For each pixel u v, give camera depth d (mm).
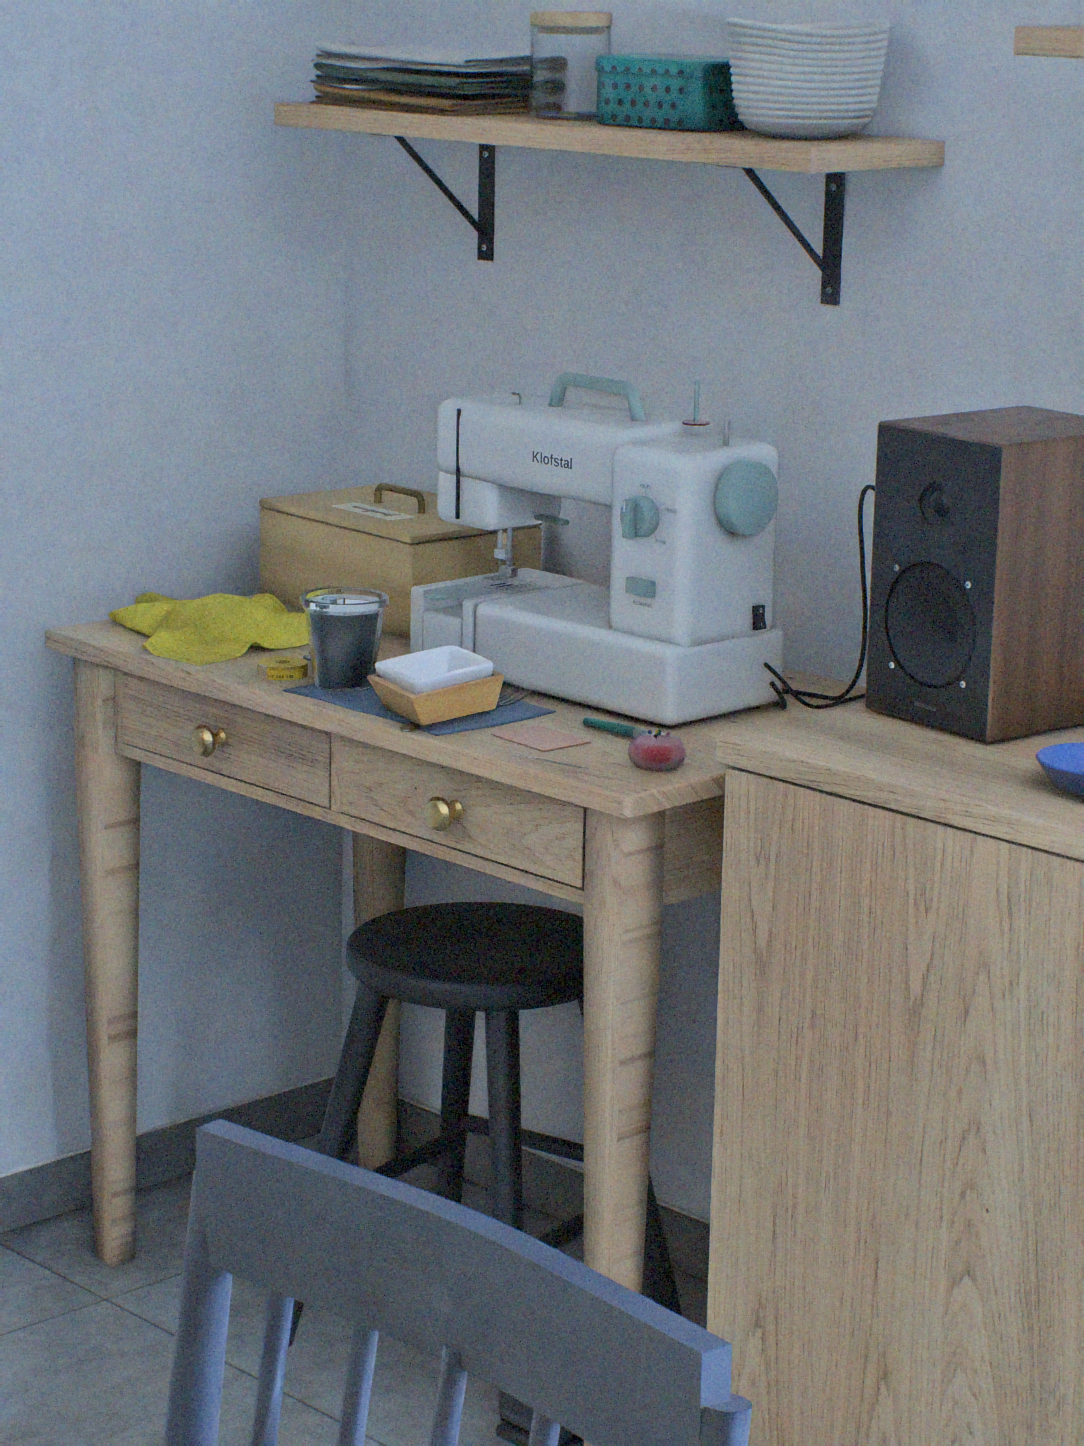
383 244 3772
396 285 3766
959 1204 2728
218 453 3749
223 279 3705
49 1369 3393
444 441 3300
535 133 3275
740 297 3375
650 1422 1474
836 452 3313
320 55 3539
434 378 3744
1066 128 3040
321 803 3250
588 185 3512
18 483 3559
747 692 3164
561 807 2991
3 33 3434
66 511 3612
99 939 3558
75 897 3727
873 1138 2788
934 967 2706
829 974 2795
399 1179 3923
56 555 3614
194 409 3712
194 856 3841
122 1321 3512
